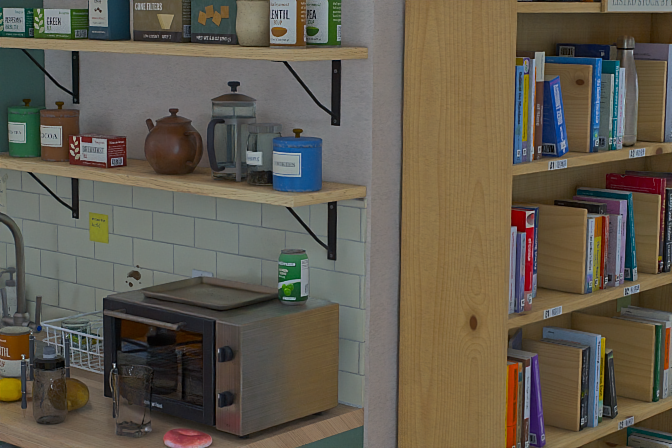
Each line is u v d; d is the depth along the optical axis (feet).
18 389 10.864
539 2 10.229
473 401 10.541
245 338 9.858
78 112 12.004
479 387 10.492
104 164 11.507
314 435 10.460
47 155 11.949
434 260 10.629
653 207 12.062
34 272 13.215
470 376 10.533
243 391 9.900
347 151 10.698
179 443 9.781
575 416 11.422
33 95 12.783
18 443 10.272
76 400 10.602
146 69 12.003
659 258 12.146
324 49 10.098
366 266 10.702
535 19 11.787
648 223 12.108
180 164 11.094
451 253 10.523
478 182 10.300
